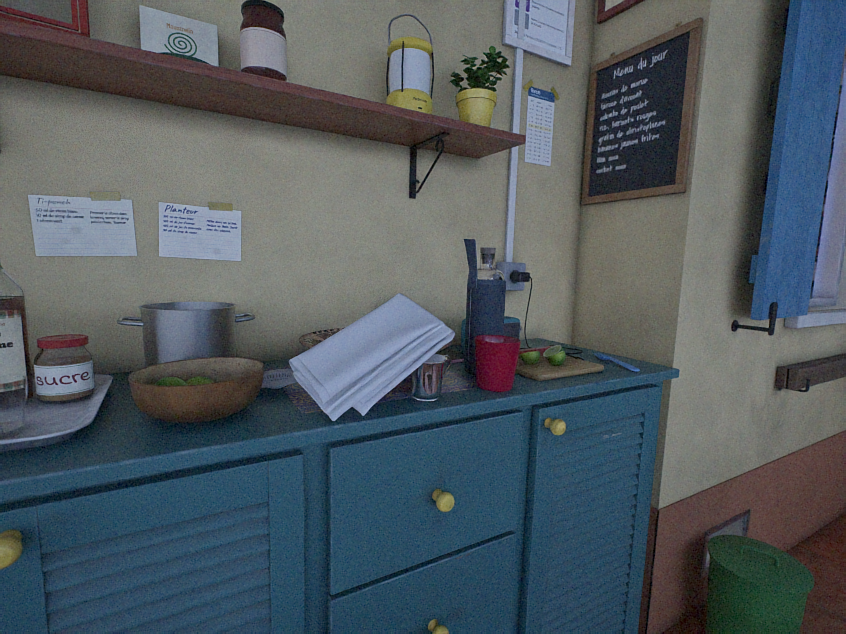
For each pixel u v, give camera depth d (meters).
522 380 0.871
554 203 1.361
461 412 0.710
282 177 0.955
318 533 0.644
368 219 1.065
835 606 1.444
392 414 0.656
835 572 1.609
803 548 1.748
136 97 0.803
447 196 1.167
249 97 0.788
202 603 0.555
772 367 1.472
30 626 0.467
